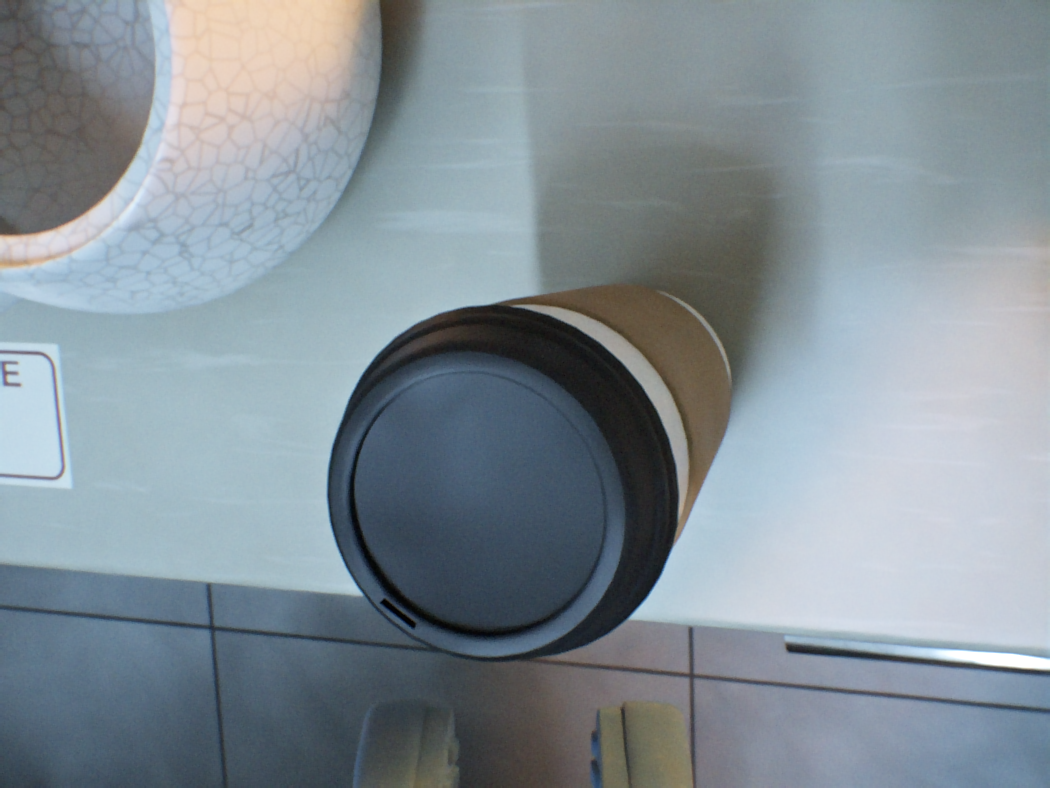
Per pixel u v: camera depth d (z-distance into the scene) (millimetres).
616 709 213
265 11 334
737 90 368
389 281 407
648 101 375
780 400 380
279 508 432
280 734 1349
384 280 407
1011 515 368
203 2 324
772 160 369
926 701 1158
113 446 445
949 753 1161
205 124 331
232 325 424
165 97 328
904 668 1158
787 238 371
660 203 379
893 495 376
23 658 1422
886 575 381
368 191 403
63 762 1432
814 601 388
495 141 390
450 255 400
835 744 1188
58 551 459
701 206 376
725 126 370
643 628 1219
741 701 1205
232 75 331
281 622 1325
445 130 393
